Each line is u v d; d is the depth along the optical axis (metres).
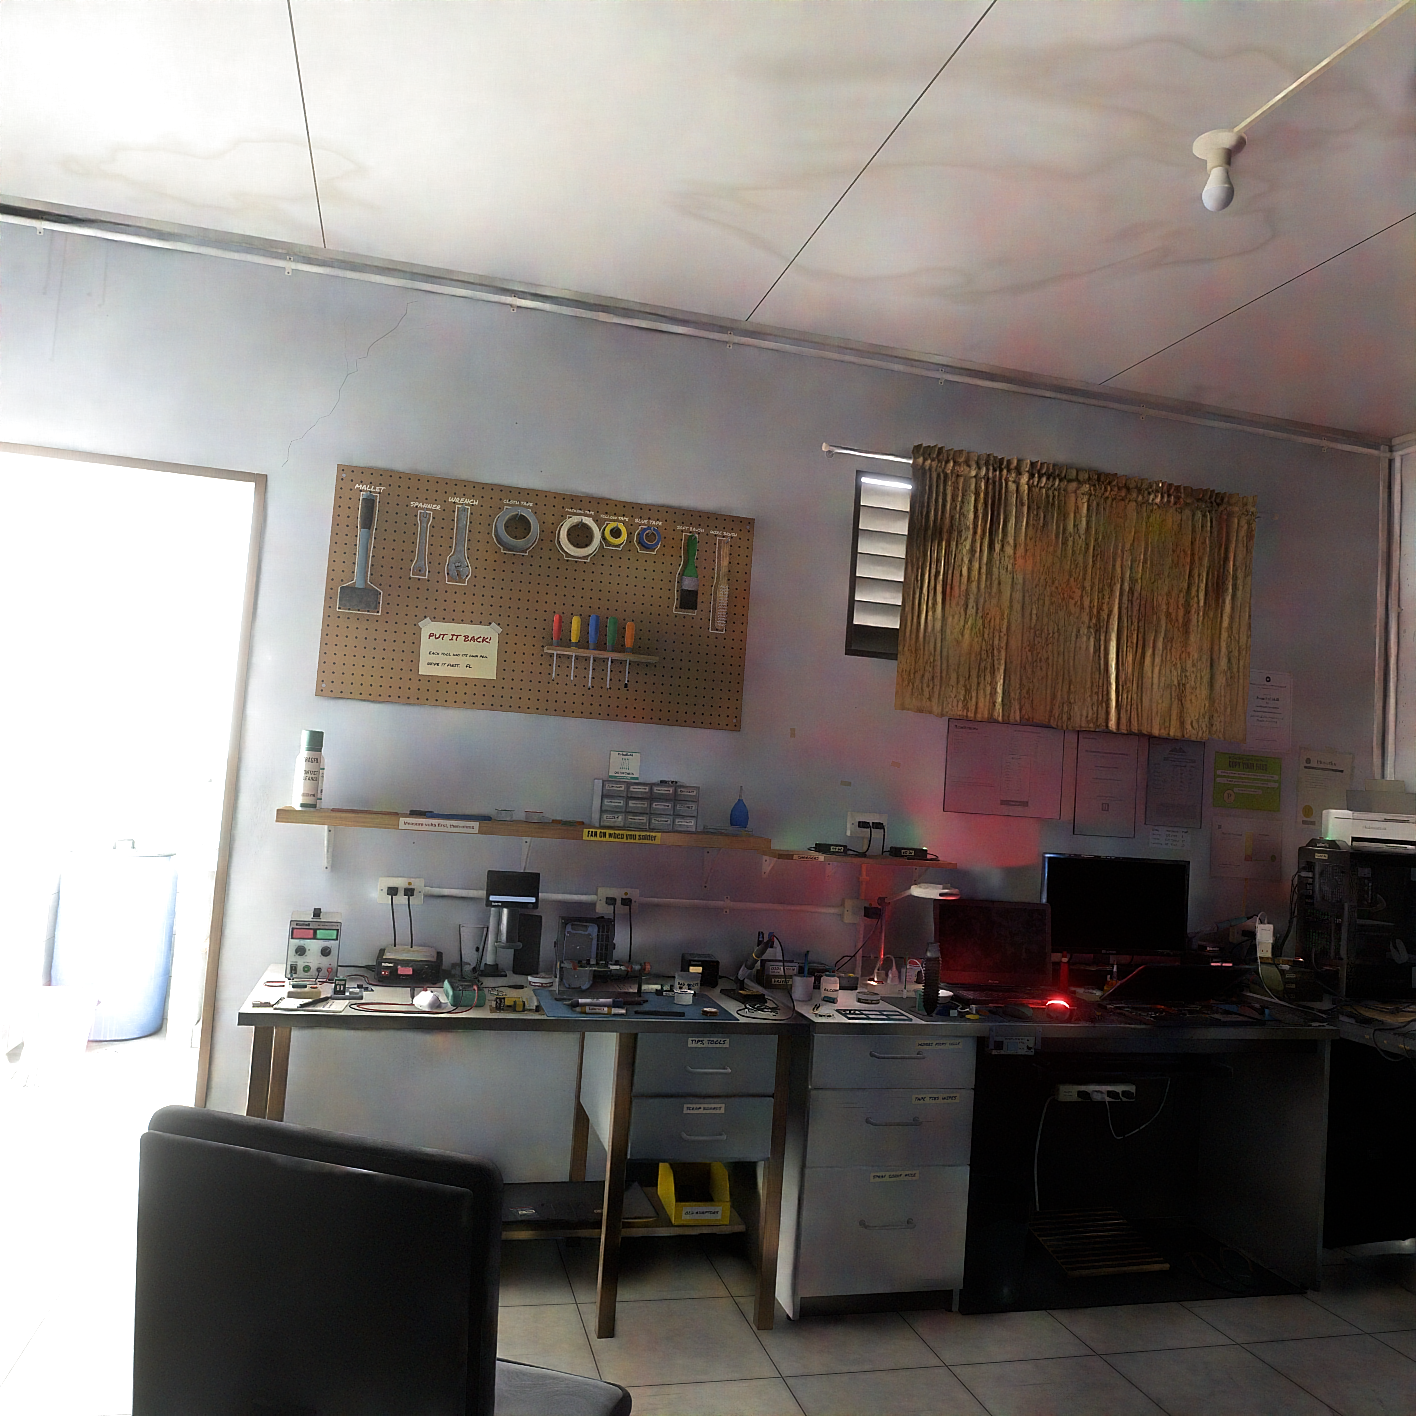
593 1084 2.985
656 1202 3.121
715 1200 3.141
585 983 2.990
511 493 3.248
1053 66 2.157
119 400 3.016
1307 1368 2.706
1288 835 3.879
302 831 3.077
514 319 3.296
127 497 5.515
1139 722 3.686
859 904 3.441
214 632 5.584
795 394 3.505
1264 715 3.879
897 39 2.113
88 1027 4.631
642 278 3.213
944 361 3.621
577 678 3.268
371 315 3.194
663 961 3.308
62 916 4.958
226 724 5.573
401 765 3.151
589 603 3.288
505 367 3.282
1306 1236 3.183
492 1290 1.155
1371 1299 3.132
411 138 2.568
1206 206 2.358
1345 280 2.913
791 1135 2.887
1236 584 3.814
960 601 3.548
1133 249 2.840
